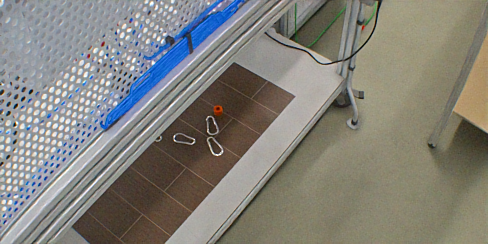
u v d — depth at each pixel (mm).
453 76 2076
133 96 823
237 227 1714
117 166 856
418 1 2364
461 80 1535
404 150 1868
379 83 2061
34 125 667
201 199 1558
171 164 1634
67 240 1481
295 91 1793
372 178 1805
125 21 725
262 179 1608
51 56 631
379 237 1669
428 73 2088
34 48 596
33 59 604
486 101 1710
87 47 684
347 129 1933
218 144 1664
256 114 1739
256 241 1682
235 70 1857
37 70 620
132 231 1499
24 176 697
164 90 862
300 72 1844
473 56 1422
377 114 1970
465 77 1505
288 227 1708
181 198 1562
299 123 1713
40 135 688
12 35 553
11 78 585
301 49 1900
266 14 1041
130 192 1578
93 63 713
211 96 1791
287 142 1671
